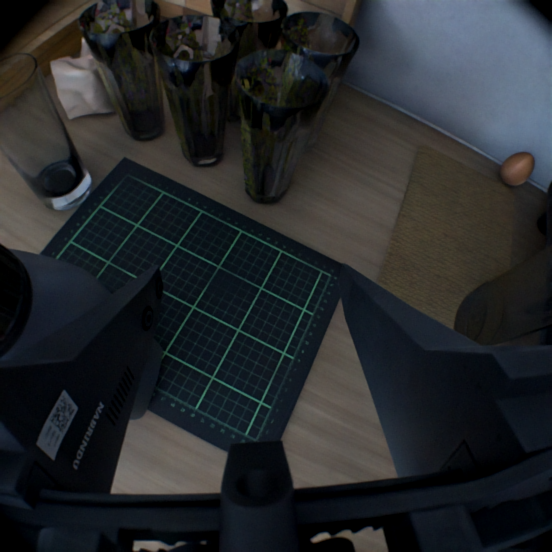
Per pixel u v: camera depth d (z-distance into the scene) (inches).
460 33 14.24
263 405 11.50
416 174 16.93
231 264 13.35
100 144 14.70
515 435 1.98
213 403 11.26
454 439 2.68
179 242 13.34
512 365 2.16
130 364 3.84
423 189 16.60
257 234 14.08
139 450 10.39
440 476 2.50
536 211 17.88
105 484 3.29
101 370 3.20
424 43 15.45
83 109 14.79
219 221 14.02
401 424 3.58
